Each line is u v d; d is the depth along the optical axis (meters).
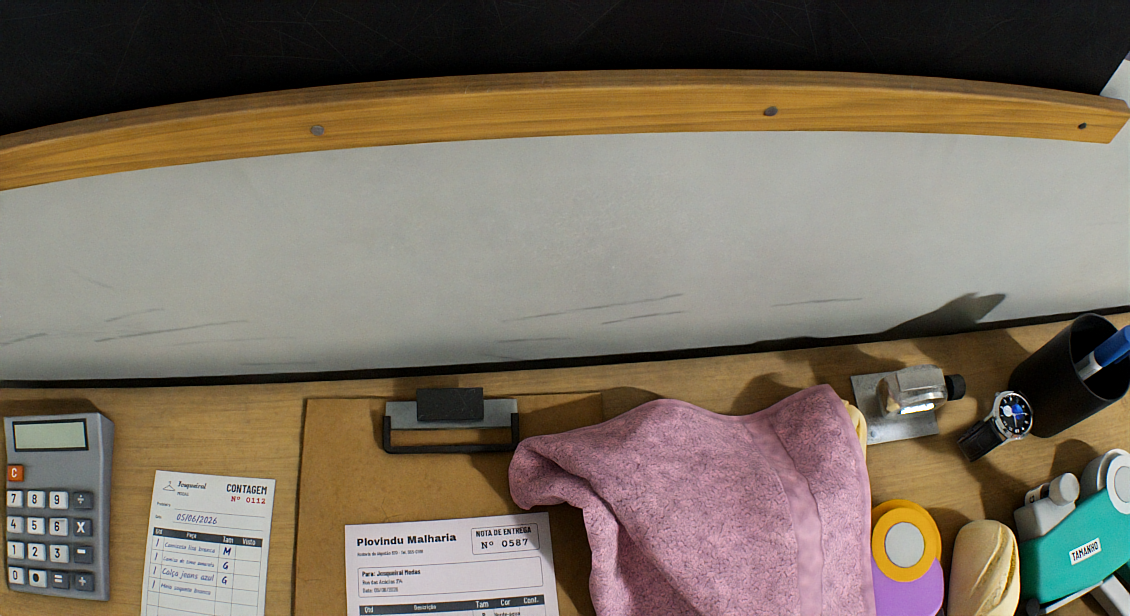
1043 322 0.624
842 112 0.299
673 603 0.438
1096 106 0.298
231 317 0.459
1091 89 0.307
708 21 0.268
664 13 0.263
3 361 0.494
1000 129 0.313
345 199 0.356
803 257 0.455
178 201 0.339
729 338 0.567
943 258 0.475
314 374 0.560
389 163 0.334
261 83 0.274
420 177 0.346
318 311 0.463
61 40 0.229
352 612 0.446
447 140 0.297
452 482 0.496
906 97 0.291
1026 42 0.277
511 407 0.520
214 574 0.454
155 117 0.264
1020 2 0.254
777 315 0.535
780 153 0.353
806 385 0.546
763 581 0.408
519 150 0.335
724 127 0.304
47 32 0.223
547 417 0.523
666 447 0.467
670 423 0.485
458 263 0.424
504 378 0.540
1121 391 0.451
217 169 0.321
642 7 0.259
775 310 0.526
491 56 0.276
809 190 0.385
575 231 0.404
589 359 0.578
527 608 0.455
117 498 0.475
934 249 0.461
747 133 0.337
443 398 0.511
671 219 0.401
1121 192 0.407
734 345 0.581
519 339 0.531
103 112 0.270
